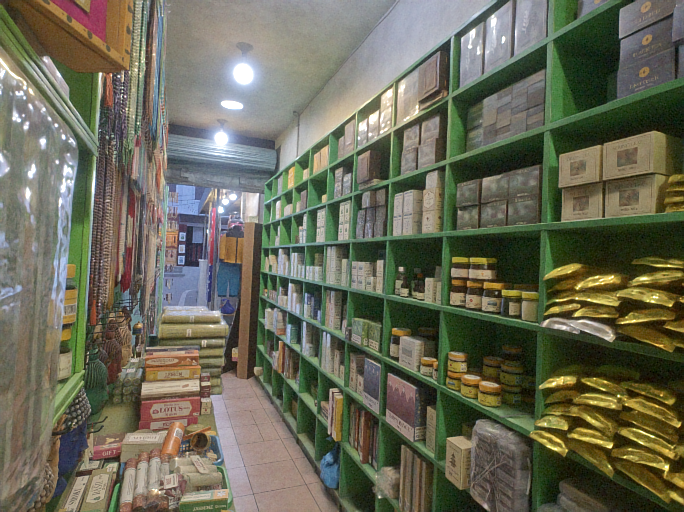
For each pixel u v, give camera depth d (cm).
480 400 130.4
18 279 25.6
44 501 61.9
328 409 256.1
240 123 485.8
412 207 174.5
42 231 30.1
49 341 43.1
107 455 134.6
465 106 154.6
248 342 470.3
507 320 120.6
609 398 91.4
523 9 122.3
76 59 35.9
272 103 418.5
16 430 26.2
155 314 388.9
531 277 145.4
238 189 527.3
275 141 549.0
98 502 105.7
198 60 333.3
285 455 292.6
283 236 398.8
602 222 95.1
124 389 196.9
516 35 124.4
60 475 91.1
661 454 81.1
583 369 101.9
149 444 127.6
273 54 317.9
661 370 105.3
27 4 28.4
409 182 189.7
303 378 313.8
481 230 132.9
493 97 132.8
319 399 271.8
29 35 30.8
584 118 100.9
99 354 134.0
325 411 261.1
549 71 111.4
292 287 346.1
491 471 119.1
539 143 122.6
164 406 169.3
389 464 191.5
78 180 53.3
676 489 78.2
